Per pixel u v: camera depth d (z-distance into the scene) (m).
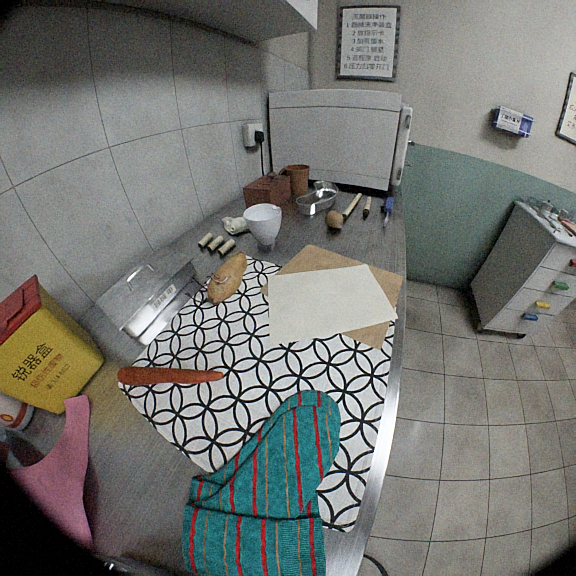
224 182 0.614
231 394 0.188
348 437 0.156
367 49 0.767
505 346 0.985
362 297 0.331
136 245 0.352
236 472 0.108
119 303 0.226
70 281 0.200
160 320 0.261
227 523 0.060
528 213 0.774
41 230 0.141
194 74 0.359
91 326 0.210
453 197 1.098
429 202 1.176
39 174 0.122
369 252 0.448
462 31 0.553
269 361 0.232
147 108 0.286
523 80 0.563
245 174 0.711
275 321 0.285
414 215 1.263
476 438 0.566
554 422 0.461
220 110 0.495
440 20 0.559
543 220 0.694
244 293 0.329
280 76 0.710
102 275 0.271
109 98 0.199
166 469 0.094
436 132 0.928
